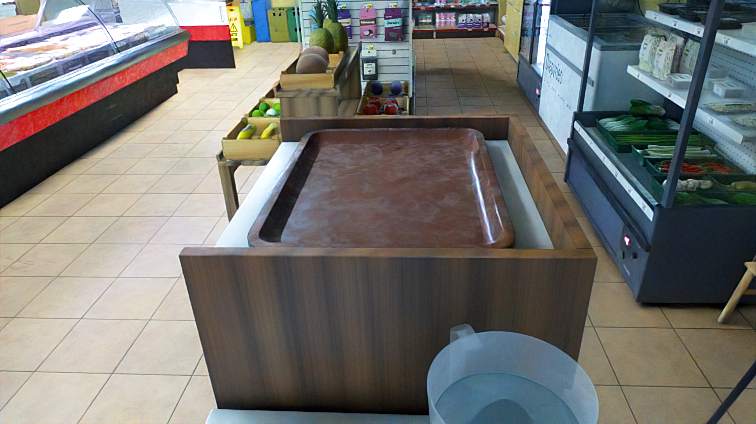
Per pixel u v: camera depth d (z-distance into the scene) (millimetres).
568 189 3259
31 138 3507
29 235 2968
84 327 2232
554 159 3693
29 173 3489
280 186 746
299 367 632
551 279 549
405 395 643
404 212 701
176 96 5578
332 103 1959
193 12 6177
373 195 750
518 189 782
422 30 8042
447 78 5874
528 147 811
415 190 760
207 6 6122
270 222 665
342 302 581
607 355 1981
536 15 4615
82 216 3159
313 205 728
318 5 2276
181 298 2392
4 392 1918
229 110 5045
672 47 2516
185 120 4807
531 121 4448
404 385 635
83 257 2737
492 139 972
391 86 2589
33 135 3525
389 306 580
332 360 624
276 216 686
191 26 6259
